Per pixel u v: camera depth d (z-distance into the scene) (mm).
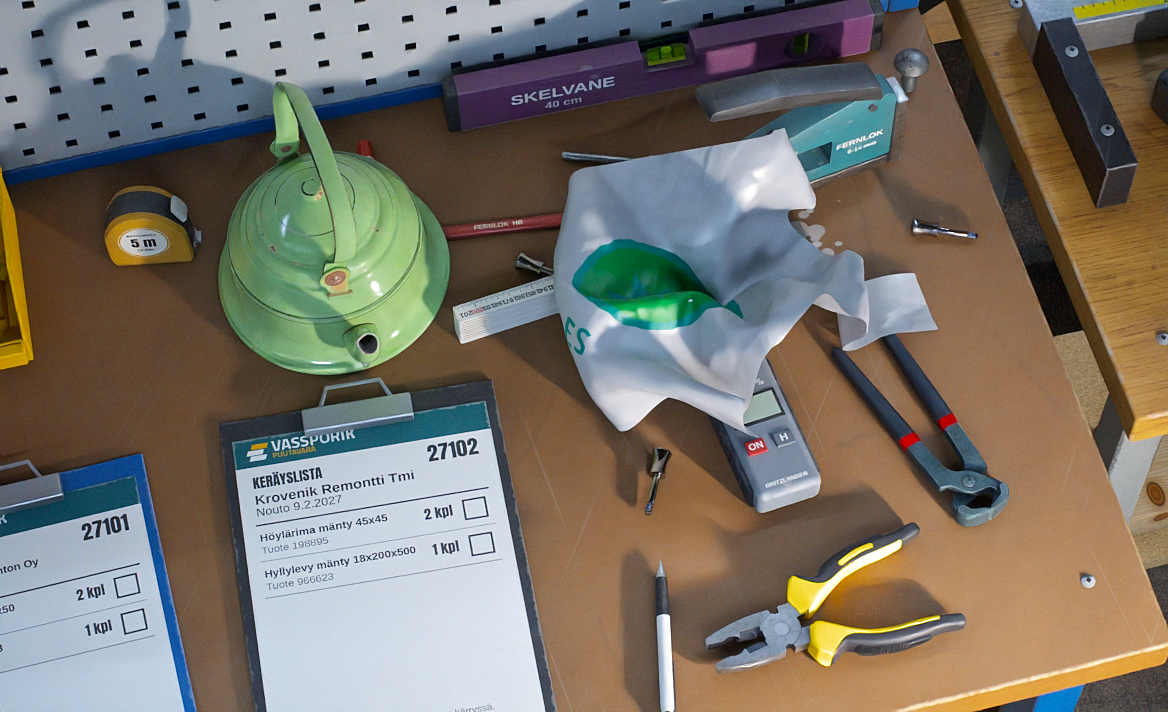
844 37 2123
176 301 2016
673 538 1891
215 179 2083
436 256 2006
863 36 2128
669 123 2109
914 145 2093
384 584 1868
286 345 1968
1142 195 2063
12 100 2027
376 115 2118
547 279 1981
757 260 2023
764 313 1915
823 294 1887
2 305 1972
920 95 2123
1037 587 1863
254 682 1825
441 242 2017
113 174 2088
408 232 1945
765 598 1862
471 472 1920
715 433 1941
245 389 1968
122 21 1942
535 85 2077
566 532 1895
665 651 1828
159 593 1865
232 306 1994
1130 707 2771
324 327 1933
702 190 1970
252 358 1984
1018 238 3128
